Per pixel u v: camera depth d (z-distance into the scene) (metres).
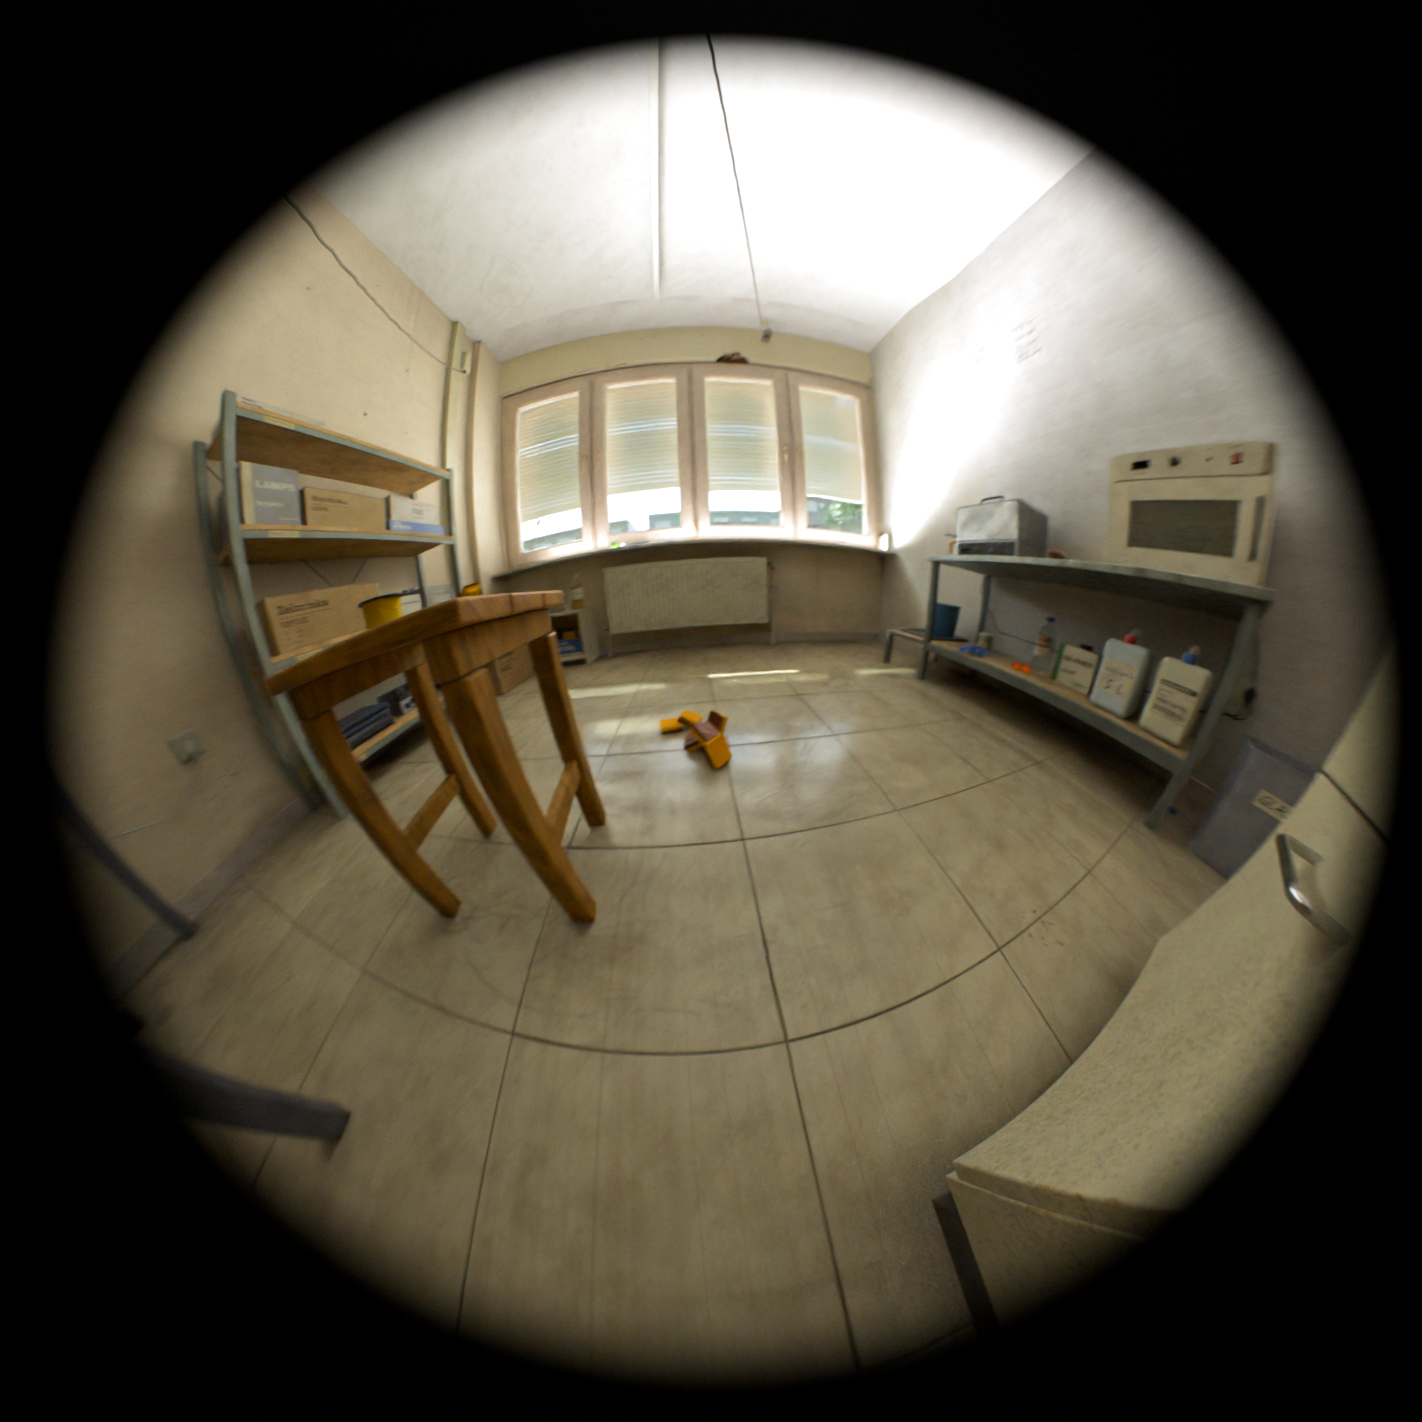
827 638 2.144
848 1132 0.087
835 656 1.673
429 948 0.224
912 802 0.527
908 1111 0.089
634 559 1.770
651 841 0.490
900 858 0.408
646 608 1.805
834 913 0.340
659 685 1.287
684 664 1.599
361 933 0.186
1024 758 0.591
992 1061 0.098
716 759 0.680
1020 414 0.493
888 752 0.709
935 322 0.506
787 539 1.664
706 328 0.971
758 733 0.846
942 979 0.211
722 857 0.455
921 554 1.483
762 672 1.399
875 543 1.868
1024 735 0.703
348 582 0.525
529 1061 0.141
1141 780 0.346
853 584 1.983
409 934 0.228
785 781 0.637
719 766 0.682
